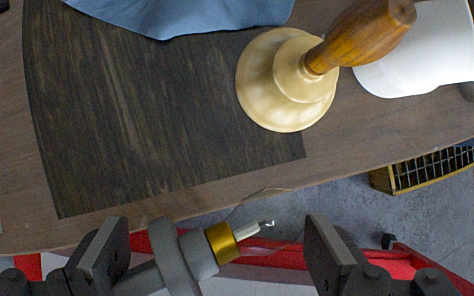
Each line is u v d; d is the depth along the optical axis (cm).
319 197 116.7
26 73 24.6
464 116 28.3
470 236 124.4
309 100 21.3
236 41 25.9
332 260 10.4
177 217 26.5
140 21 24.9
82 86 25.1
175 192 26.4
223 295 82.7
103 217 26.0
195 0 23.7
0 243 25.2
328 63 16.7
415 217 120.4
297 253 94.3
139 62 25.4
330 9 26.6
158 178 26.0
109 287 10.6
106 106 25.4
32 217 25.5
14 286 7.7
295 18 26.4
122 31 25.1
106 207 25.8
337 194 117.2
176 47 25.6
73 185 25.5
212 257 11.9
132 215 26.2
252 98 24.9
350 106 27.2
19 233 25.4
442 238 122.4
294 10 26.4
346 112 27.2
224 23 24.9
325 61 16.7
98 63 25.1
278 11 25.1
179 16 23.7
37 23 24.4
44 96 24.9
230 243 12.1
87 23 24.9
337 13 26.7
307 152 27.1
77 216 25.8
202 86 25.9
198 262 11.7
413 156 28.0
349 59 13.9
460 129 28.3
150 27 24.3
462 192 122.1
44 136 25.1
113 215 26.0
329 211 117.3
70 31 24.8
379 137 27.6
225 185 26.7
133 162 25.8
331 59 15.3
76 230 25.8
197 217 113.3
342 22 13.0
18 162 25.1
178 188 26.2
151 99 25.6
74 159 25.4
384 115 27.5
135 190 25.9
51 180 25.3
